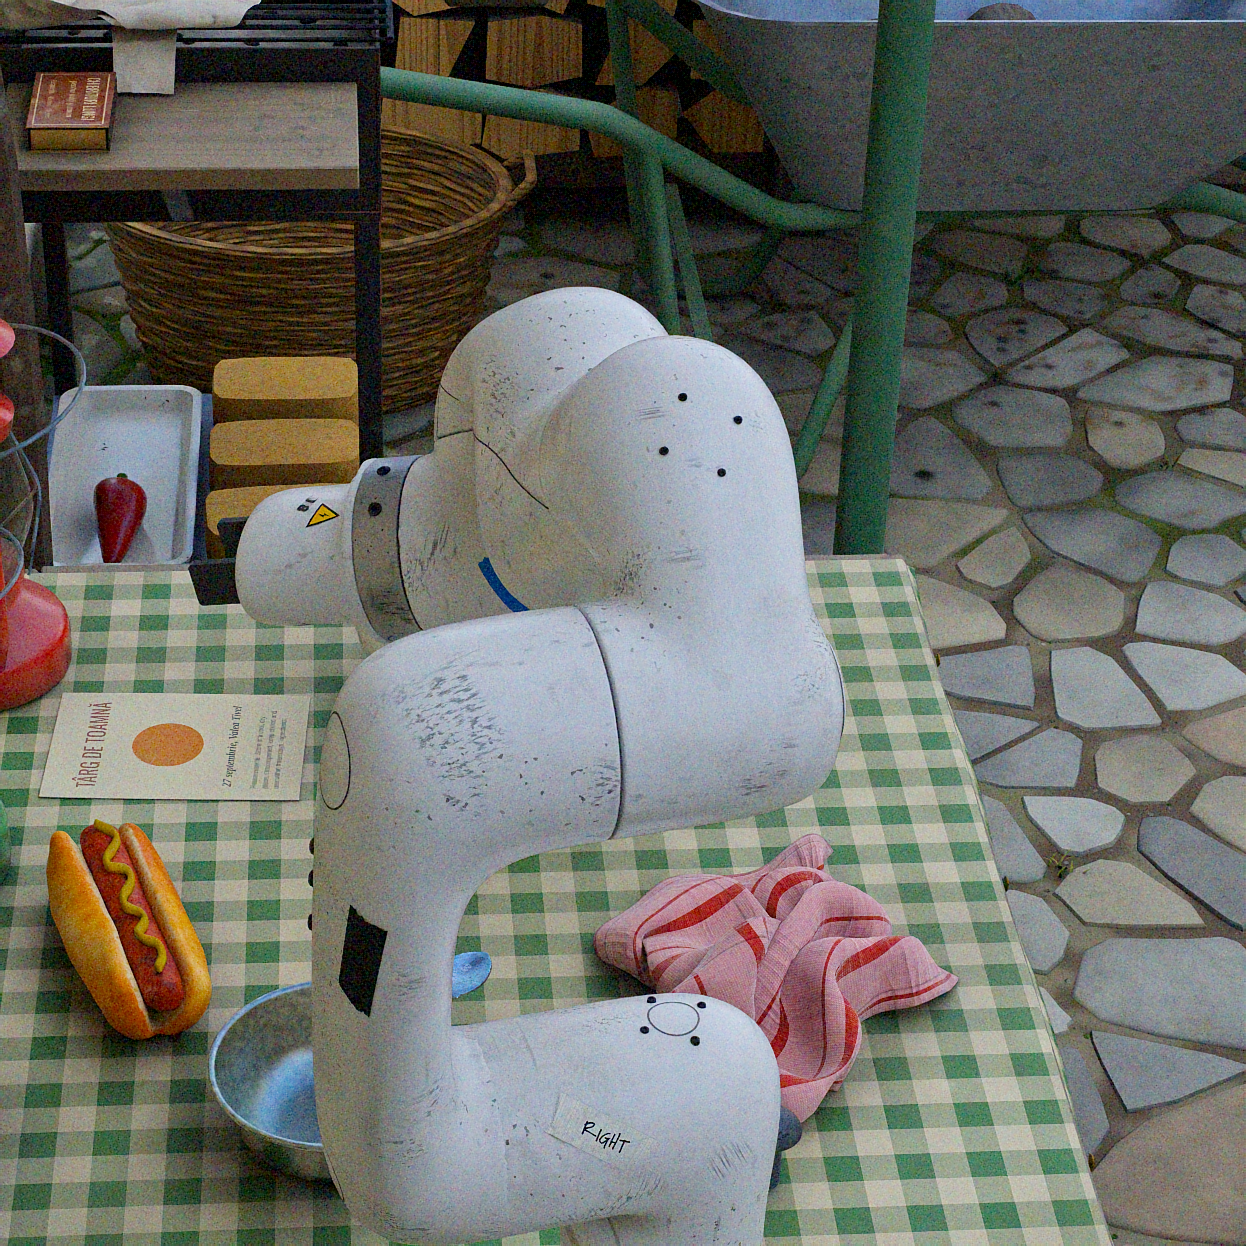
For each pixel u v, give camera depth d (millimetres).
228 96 2514
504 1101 1099
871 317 2330
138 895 1591
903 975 1582
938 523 3469
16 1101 1518
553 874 1686
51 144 2408
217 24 2502
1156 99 3263
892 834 1728
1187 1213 2546
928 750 1798
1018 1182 1494
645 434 998
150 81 2505
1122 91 3249
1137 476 3578
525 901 1665
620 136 3240
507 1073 1105
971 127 3282
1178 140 3322
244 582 1251
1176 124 3299
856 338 2349
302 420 3032
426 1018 1026
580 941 1638
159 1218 1453
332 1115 1079
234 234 3778
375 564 1229
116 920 1578
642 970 1594
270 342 3529
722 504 994
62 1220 1450
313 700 1820
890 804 1752
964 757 1800
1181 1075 2692
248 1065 1516
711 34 3915
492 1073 1104
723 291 3911
